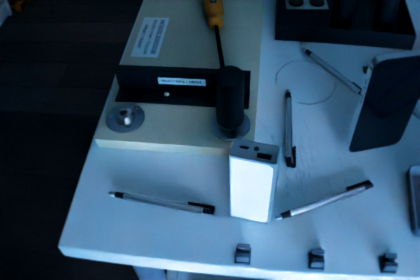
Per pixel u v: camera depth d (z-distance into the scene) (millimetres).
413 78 426
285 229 460
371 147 512
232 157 386
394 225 454
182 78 547
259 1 679
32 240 1230
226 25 645
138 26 655
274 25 665
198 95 559
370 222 458
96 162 526
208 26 646
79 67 1668
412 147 515
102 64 1670
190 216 476
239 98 476
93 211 485
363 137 493
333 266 431
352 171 499
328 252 441
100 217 480
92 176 514
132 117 537
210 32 637
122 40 1752
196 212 474
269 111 560
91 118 1504
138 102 559
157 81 557
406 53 402
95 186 505
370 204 471
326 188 487
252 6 671
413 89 440
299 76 596
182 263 445
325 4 690
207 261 443
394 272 419
